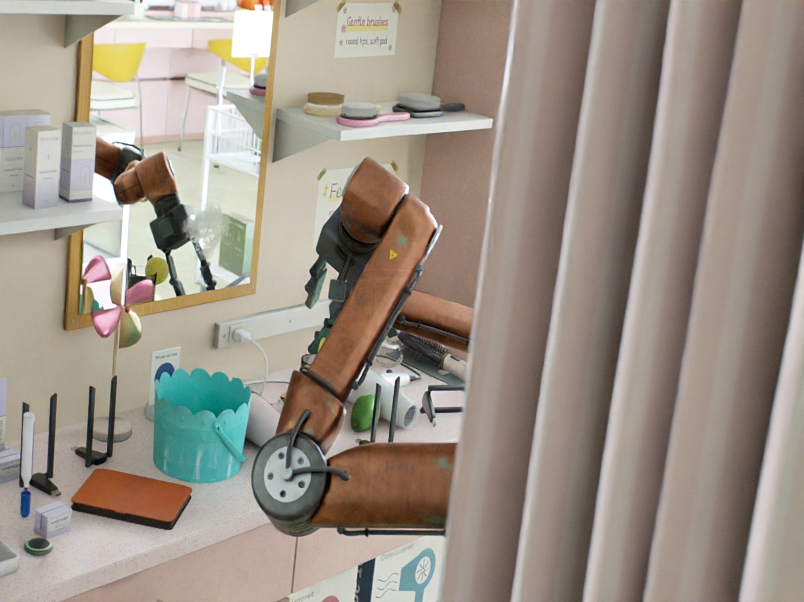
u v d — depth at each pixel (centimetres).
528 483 85.5
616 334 79.6
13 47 229.9
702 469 73.1
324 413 176.4
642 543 77.3
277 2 272.5
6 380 234.1
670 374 75.0
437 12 313.4
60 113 240.4
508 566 86.2
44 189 223.6
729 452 74.1
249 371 293.6
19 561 208.0
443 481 171.2
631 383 73.0
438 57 316.1
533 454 77.4
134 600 222.3
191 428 240.9
